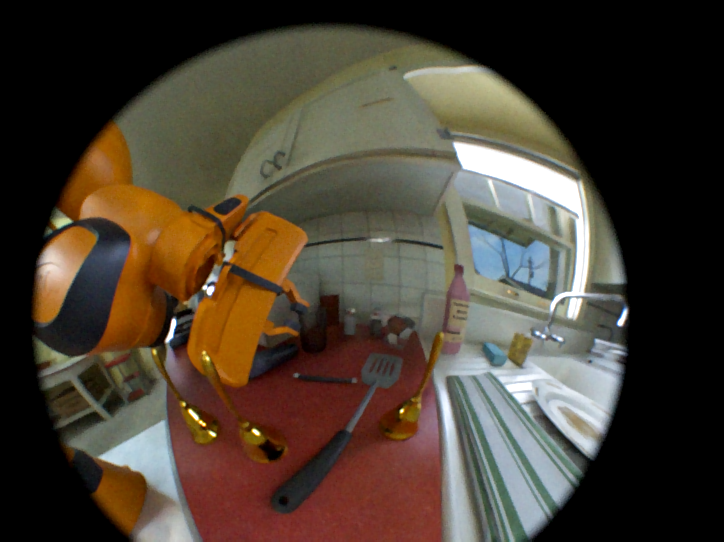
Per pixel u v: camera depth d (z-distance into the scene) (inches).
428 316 14.19
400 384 7.86
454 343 9.60
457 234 9.67
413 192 7.65
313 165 5.99
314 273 19.29
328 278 21.59
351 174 7.13
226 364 3.80
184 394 4.08
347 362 11.27
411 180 5.71
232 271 3.52
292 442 4.07
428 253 13.83
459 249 10.43
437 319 13.63
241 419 2.84
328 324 19.90
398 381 8.21
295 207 14.58
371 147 3.22
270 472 2.13
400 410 4.33
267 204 11.84
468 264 10.29
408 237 14.48
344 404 6.80
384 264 17.41
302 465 2.83
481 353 8.21
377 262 17.57
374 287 18.97
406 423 3.80
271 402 6.57
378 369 9.97
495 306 8.65
